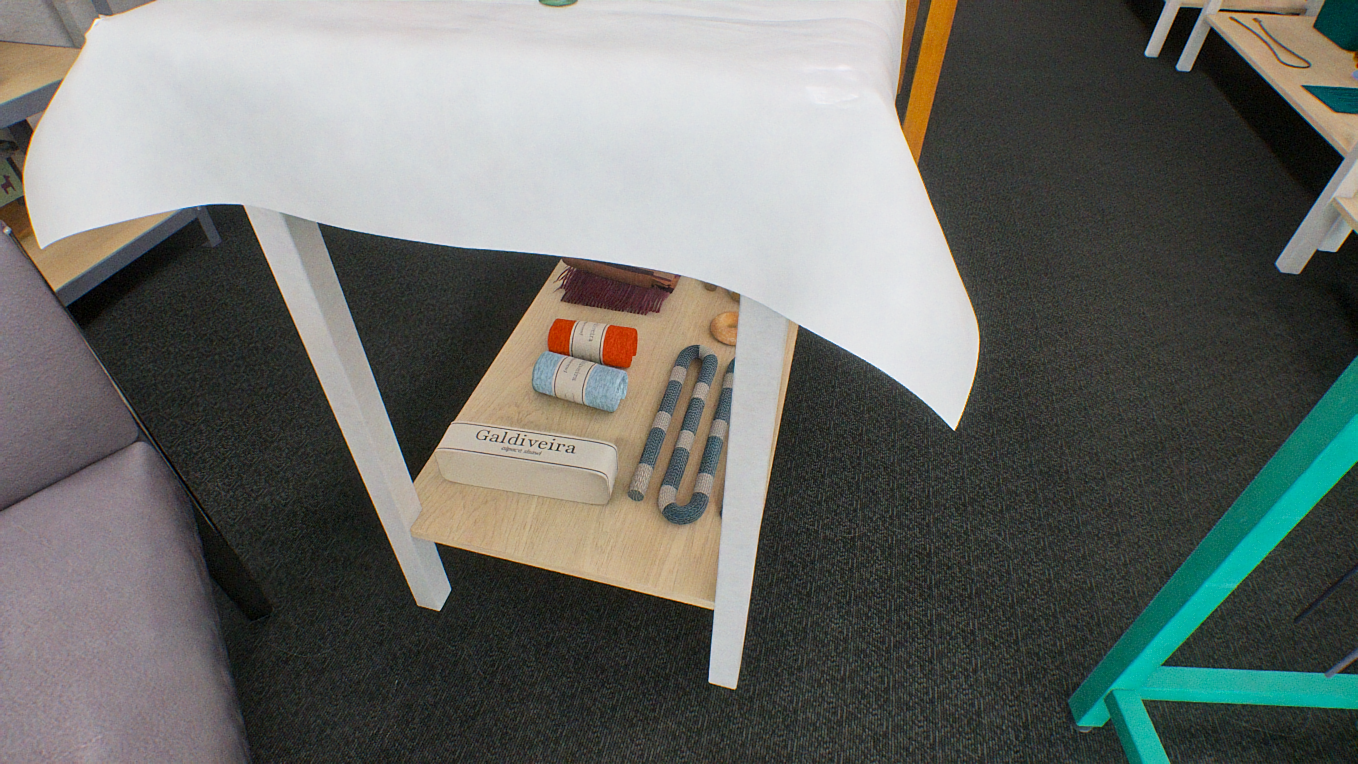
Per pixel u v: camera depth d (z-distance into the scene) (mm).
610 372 1164
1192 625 810
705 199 484
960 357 460
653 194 494
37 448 752
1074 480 1342
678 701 1046
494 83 482
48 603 651
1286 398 1497
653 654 1100
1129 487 1328
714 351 1302
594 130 477
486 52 488
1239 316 1706
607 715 1033
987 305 1753
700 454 1117
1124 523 1269
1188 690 915
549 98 475
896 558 1222
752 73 452
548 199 516
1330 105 2077
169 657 662
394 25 539
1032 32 3312
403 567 1092
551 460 1014
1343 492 1313
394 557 1237
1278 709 1026
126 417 845
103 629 648
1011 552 1227
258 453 1422
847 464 1380
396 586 1195
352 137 525
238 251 1987
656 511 1036
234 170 596
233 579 1079
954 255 1921
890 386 1542
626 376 1199
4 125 1455
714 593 936
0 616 632
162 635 675
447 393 1545
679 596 939
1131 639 877
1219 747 989
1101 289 1796
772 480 1353
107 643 639
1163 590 821
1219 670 933
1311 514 1277
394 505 978
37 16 1948
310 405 1523
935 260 441
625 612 1154
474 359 1628
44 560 687
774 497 1323
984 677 1066
